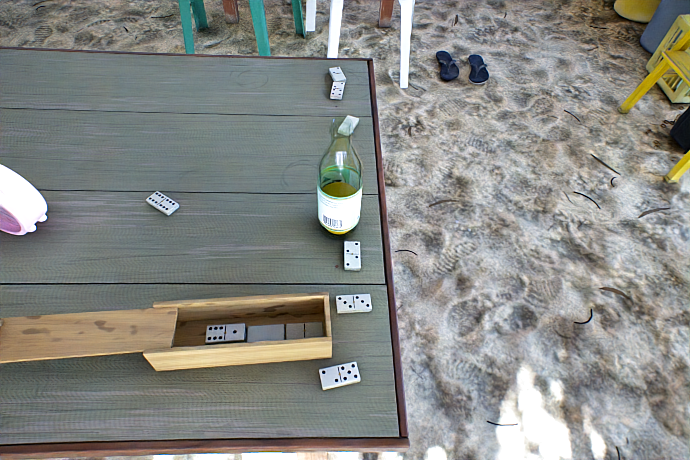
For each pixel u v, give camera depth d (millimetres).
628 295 1514
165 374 550
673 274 1570
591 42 2496
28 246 660
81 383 542
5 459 510
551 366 1357
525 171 1866
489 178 1842
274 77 937
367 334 589
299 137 825
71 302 607
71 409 524
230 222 697
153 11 2583
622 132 2036
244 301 558
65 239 669
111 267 642
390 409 532
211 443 504
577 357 1380
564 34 2553
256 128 837
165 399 532
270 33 2479
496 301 1484
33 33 2394
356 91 916
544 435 1240
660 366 1367
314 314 598
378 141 824
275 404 531
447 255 1593
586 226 1696
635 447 1228
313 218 707
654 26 2375
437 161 1889
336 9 1936
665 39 2206
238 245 671
